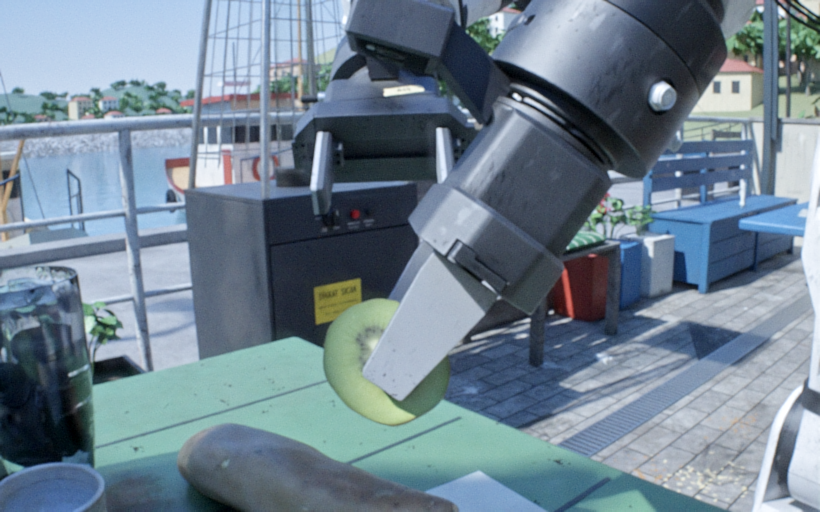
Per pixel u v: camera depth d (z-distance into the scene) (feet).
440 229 0.807
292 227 5.425
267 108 5.218
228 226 5.737
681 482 5.610
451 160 1.377
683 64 0.828
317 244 5.611
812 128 15.601
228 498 1.197
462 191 0.813
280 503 1.143
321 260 5.662
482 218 0.779
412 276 1.059
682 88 0.845
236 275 5.758
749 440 6.272
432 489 1.383
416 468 1.476
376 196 5.955
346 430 1.672
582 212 0.842
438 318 0.891
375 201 5.956
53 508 1.085
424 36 0.875
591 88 0.816
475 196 0.830
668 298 11.699
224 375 2.051
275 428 1.684
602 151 0.893
